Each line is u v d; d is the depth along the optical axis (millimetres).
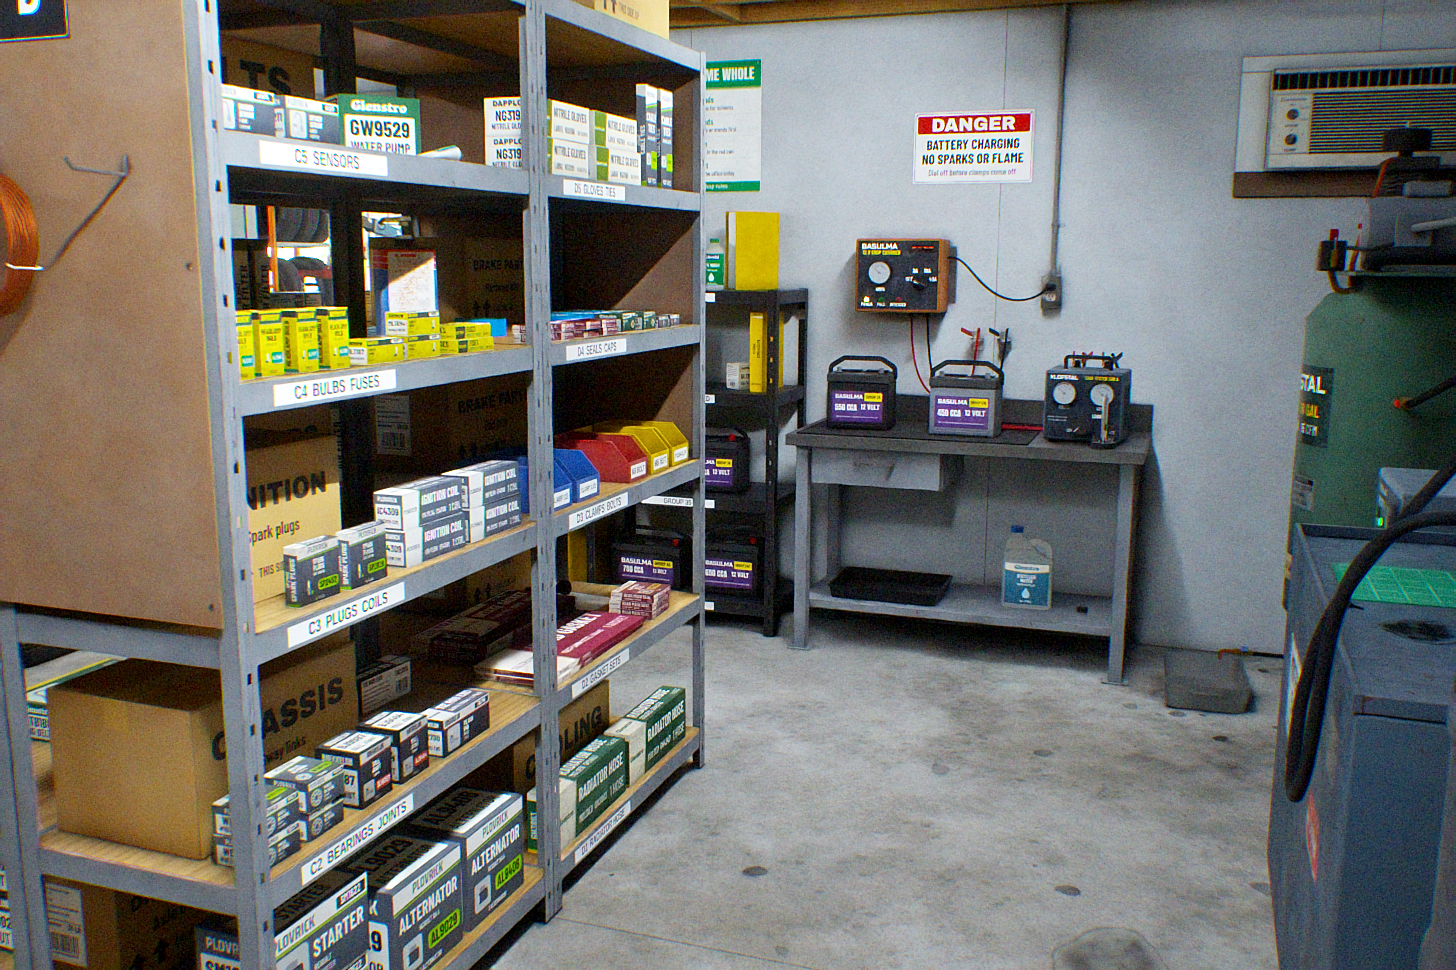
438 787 2327
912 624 5055
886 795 3441
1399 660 1939
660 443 3313
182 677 2083
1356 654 1968
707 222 5121
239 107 1783
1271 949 2676
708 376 5228
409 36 2850
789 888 2929
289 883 1946
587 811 2981
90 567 1863
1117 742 3825
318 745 2171
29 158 1778
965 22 4658
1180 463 4651
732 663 4558
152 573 1824
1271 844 2847
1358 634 2073
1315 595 2285
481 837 2537
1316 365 3887
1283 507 4555
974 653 4686
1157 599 4758
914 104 4768
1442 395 3686
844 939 2710
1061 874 3001
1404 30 4189
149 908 2323
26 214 1736
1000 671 4482
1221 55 4387
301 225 11181
